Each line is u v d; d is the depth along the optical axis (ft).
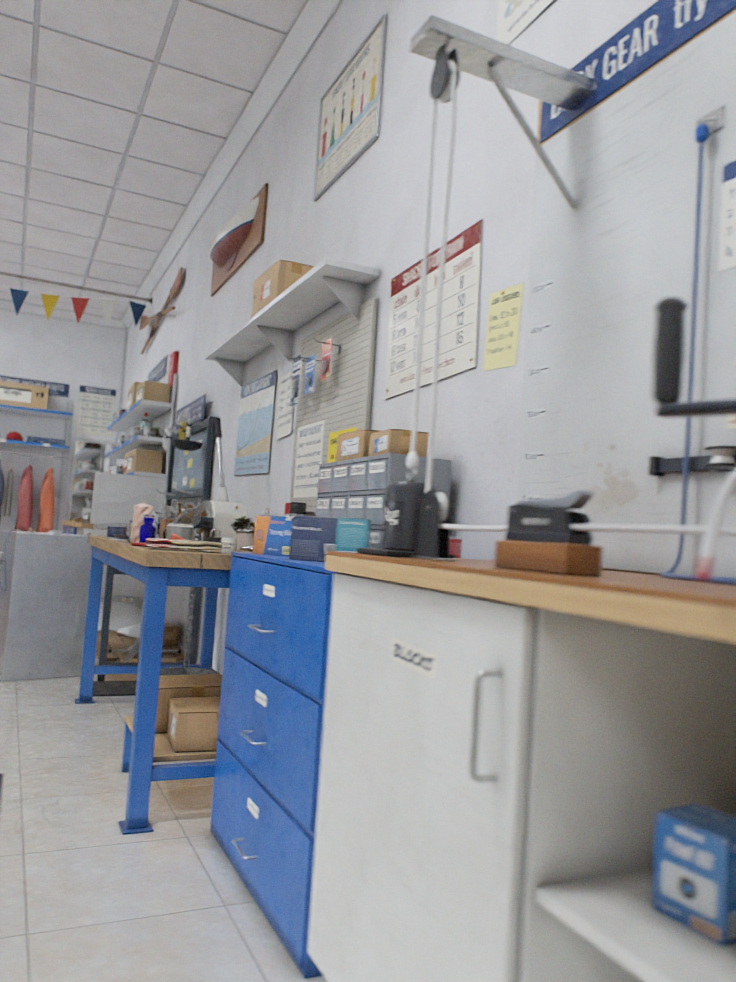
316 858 5.151
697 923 2.964
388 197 9.005
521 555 3.720
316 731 5.482
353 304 9.256
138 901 6.253
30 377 29.304
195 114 14.923
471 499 6.808
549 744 3.335
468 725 3.663
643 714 3.568
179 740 8.180
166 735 8.812
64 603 14.832
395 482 4.950
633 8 5.462
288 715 6.022
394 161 8.942
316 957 5.009
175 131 15.618
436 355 4.868
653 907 3.135
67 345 29.903
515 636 3.393
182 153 16.525
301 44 12.329
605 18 5.731
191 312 19.239
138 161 17.020
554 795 3.338
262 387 12.876
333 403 9.778
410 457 5.019
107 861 6.949
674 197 4.789
